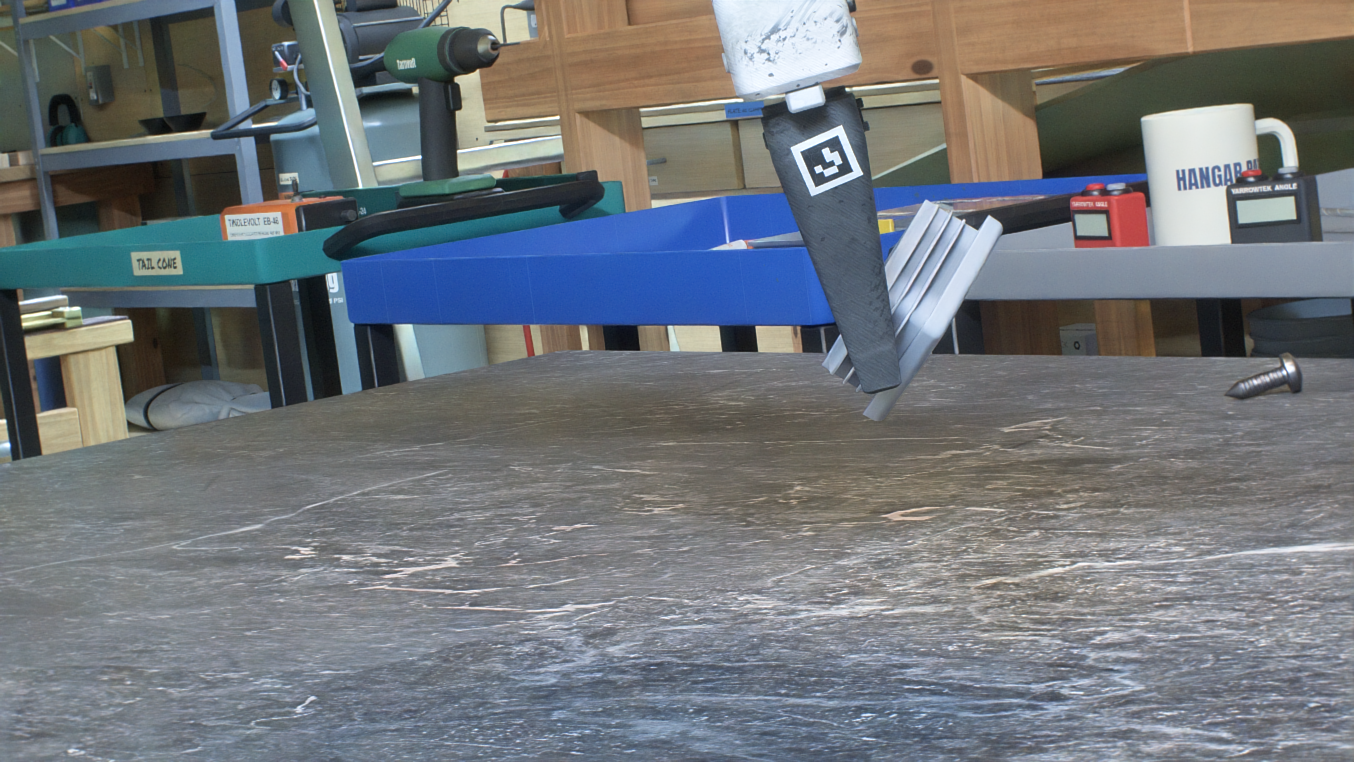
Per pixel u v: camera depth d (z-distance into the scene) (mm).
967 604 1046
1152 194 2156
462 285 2568
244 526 1457
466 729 950
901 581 1103
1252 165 2135
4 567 1423
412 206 3164
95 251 3119
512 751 911
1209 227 2126
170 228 3519
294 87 6901
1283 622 953
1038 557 1116
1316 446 1288
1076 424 1443
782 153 786
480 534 1339
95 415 4963
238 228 3054
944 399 1596
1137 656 932
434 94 3138
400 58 3147
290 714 1006
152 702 1056
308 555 1342
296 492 1556
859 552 1174
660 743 897
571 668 1023
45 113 9069
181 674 1101
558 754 900
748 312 2247
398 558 1302
